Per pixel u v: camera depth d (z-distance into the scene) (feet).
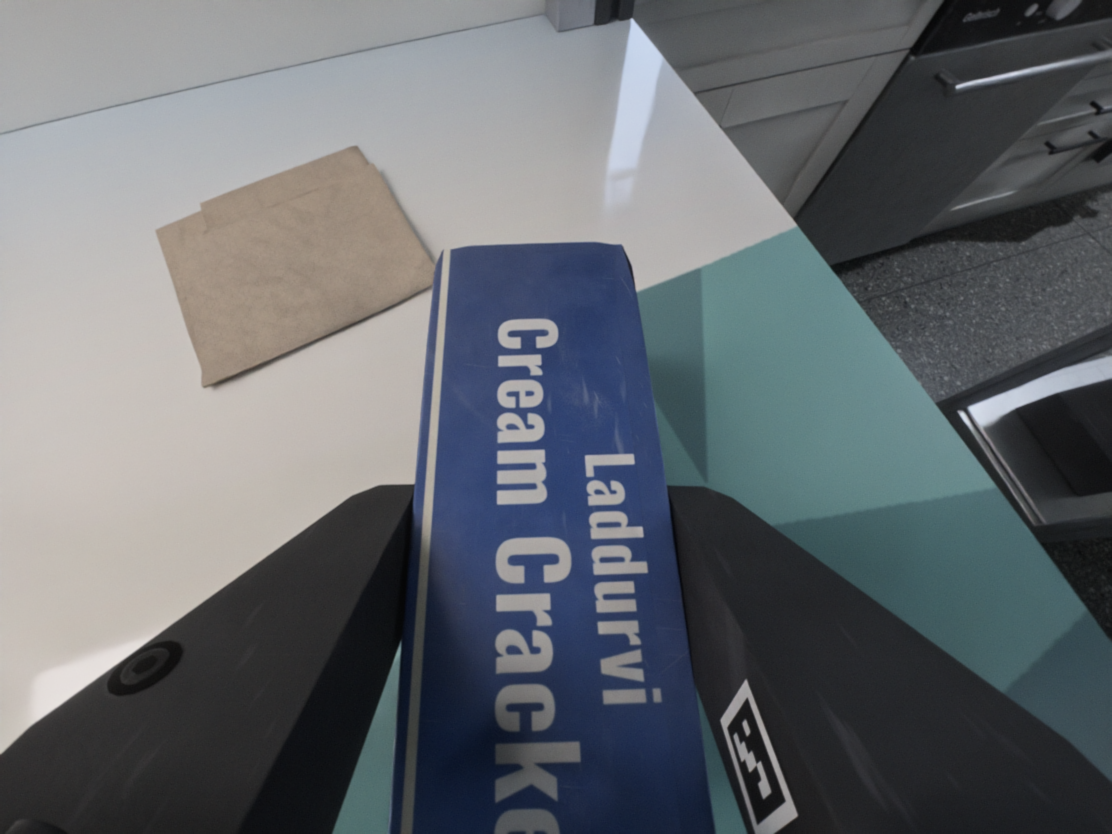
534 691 0.258
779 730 0.166
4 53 1.007
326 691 0.187
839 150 2.807
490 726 0.251
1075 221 4.891
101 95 1.141
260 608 0.216
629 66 1.194
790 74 2.173
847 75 2.284
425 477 0.312
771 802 0.169
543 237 0.941
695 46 1.918
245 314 0.856
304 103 1.155
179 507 0.715
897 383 0.783
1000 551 0.662
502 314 0.370
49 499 0.724
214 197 1.005
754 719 0.184
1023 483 3.192
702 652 0.247
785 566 0.244
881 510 0.692
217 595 0.224
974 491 0.701
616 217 0.961
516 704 0.255
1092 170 4.229
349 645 0.210
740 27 1.901
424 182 1.018
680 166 1.025
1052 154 3.434
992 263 4.656
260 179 1.036
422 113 1.125
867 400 0.771
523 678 0.261
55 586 0.667
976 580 0.646
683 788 0.238
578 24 1.265
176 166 1.063
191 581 0.668
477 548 0.291
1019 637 0.614
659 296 0.871
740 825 0.537
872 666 0.184
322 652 0.192
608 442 0.321
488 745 0.247
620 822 0.232
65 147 1.107
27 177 1.063
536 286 0.381
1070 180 4.280
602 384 0.341
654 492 0.306
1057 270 4.606
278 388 0.803
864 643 0.195
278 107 1.151
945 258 4.693
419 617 0.275
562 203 0.982
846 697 0.171
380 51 1.249
